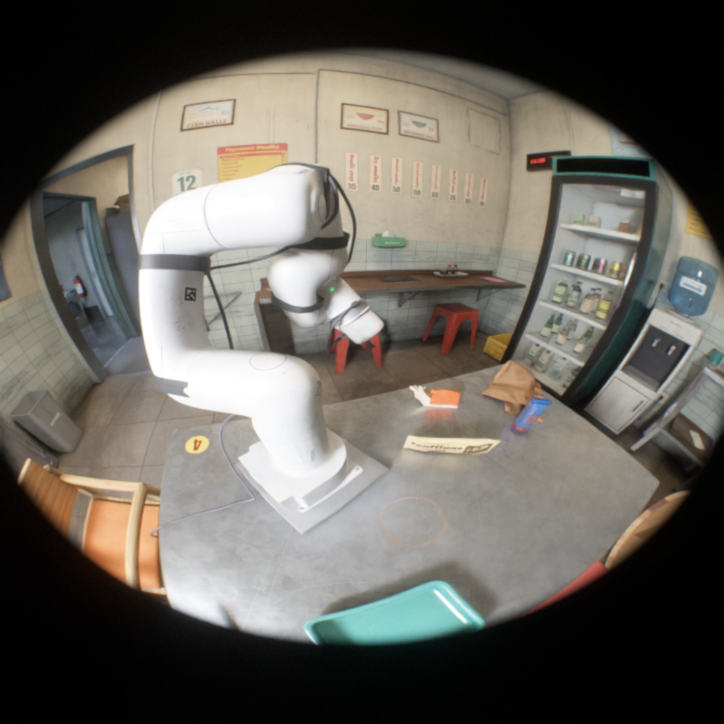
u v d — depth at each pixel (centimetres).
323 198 17.2
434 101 91.7
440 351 206.4
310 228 17.3
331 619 11.8
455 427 45.8
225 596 13.3
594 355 96.7
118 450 93.5
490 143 123.4
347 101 85.0
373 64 60.1
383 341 219.7
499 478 33.4
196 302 21.9
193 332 21.7
